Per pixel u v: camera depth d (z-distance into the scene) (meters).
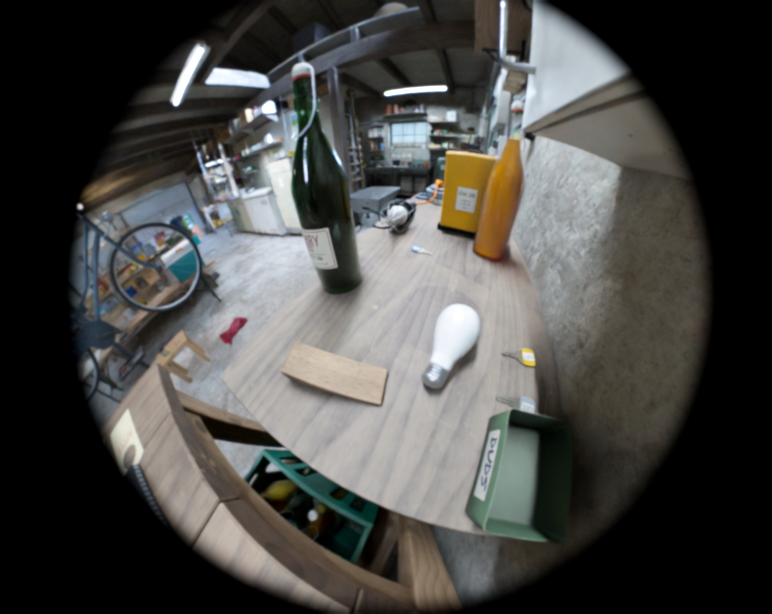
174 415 0.113
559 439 0.092
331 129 1.731
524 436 0.120
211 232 3.788
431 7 0.476
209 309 1.380
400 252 0.395
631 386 0.061
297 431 0.136
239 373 0.176
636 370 0.061
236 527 0.051
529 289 0.291
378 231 0.490
